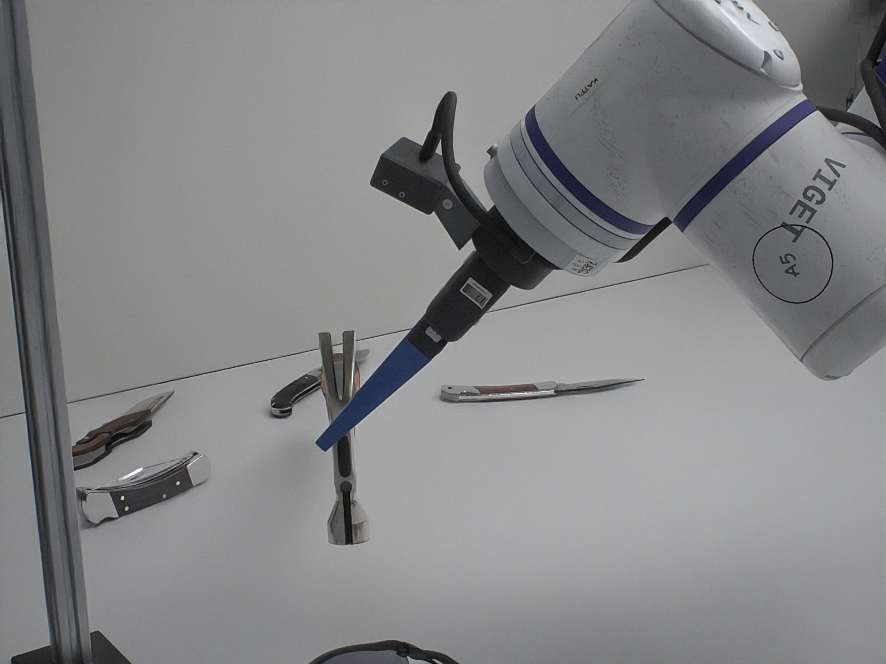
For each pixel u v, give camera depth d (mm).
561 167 837
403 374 920
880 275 783
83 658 947
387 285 1633
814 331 802
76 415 1420
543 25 1669
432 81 1603
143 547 1140
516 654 974
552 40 1681
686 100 802
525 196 851
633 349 1578
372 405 941
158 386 1495
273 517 1187
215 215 1495
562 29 1685
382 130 1582
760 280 810
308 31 1506
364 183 1585
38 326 879
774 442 1319
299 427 1377
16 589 1078
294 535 1154
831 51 1940
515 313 1714
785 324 815
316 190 1554
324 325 1599
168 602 1053
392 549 1127
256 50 1478
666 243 1855
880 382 1464
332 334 1608
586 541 1134
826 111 873
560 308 1729
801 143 797
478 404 1426
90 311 1444
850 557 1100
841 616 1015
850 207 790
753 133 796
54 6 1355
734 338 1607
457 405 1425
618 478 1248
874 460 1275
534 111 864
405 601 1047
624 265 1824
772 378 1481
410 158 903
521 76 1669
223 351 1537
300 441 1344
